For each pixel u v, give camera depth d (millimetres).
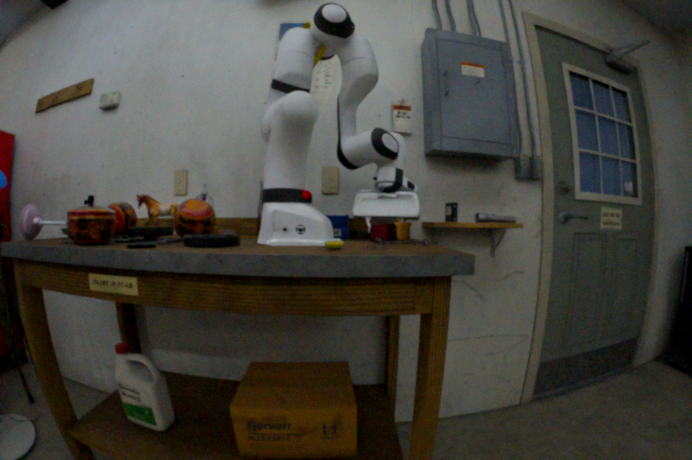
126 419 677
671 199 1258
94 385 1036
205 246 547
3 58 820
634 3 1128
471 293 1158
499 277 1166
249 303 515
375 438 788
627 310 1252
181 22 1004
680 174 1264
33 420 570
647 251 1249
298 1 1046
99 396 988
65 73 945
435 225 975
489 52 989
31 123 933
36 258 430
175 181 1038
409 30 1090
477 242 1151
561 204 1180
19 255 422
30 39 864
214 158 1055
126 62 989
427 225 1051
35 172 958
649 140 1220
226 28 1027
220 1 1015
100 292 487
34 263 462
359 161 806
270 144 663
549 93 1155
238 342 1093
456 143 993
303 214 672
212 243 553
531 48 1121
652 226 1245
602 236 1210
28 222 494
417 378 624
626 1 1153
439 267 501
